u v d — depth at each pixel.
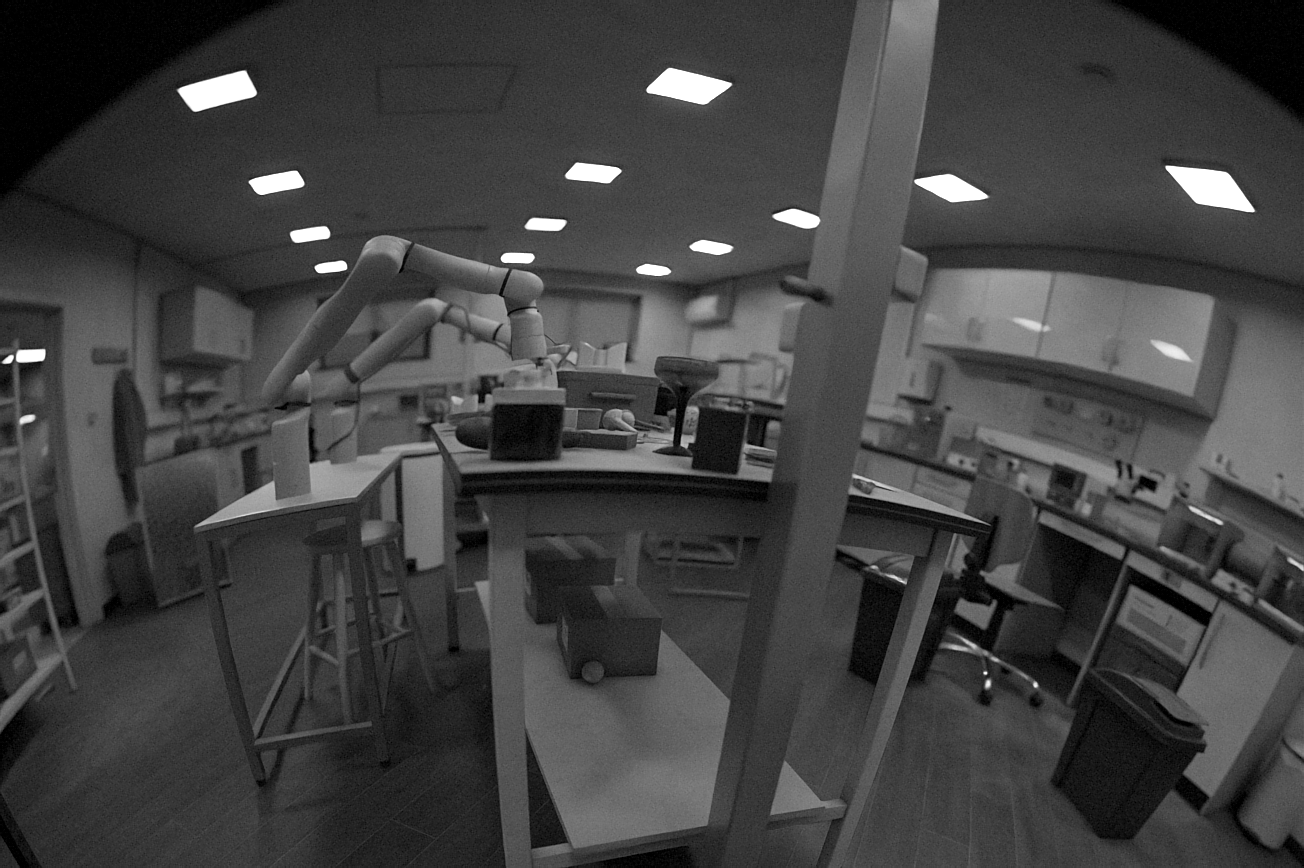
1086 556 2.702
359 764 1.517
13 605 1.210
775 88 1.035
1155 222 1.119
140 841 1.179
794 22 0.553
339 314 0.741
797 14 0.503
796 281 0.440
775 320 4.442
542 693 1.388
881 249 0.407
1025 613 2.840
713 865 1.030
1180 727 1.423
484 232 3.176
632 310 5.585
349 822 1.344
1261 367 1.322
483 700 1.834
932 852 1.550
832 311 0.460
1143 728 1.495
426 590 2.598
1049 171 1.126
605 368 1.275
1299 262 0.698
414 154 1.509
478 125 1.317
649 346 5.823
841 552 3.939
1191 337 1.413
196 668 1.884
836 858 1.336
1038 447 2.693
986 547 2.076
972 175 1.433
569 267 4.624
